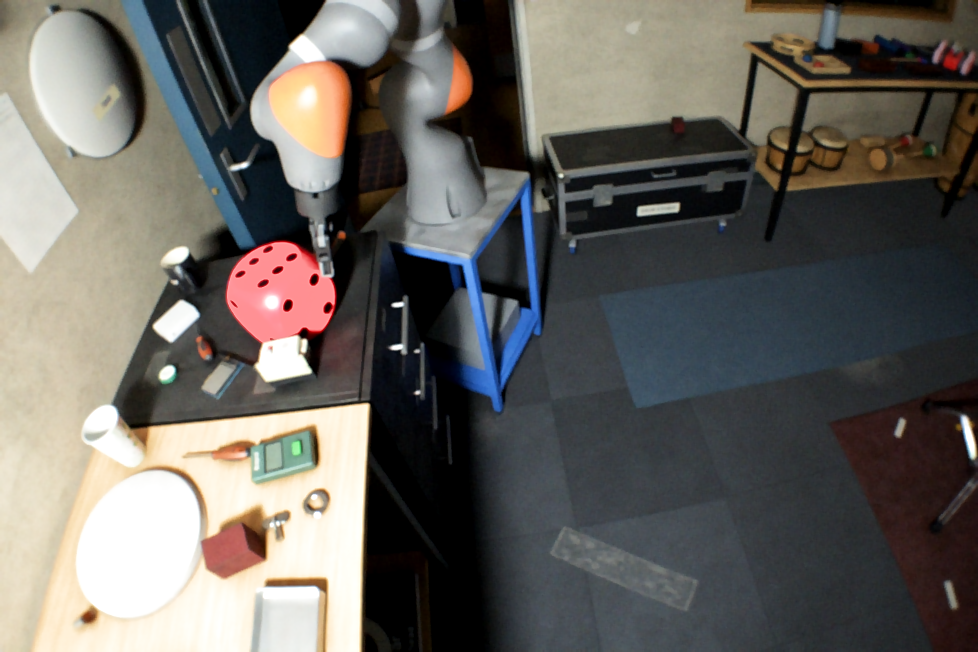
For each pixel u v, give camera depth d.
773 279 2.130
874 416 1.576
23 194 0.745
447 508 1.449
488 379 1.695
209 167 1.240
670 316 2.062
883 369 1.711
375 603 1.183
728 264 2.241
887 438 1.505
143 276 1.119
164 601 0.612
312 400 0.868
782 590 1.251
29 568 0.620
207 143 1.204
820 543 1.321
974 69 1.775
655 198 2.182
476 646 1.284
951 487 1.320
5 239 0.698
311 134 0.715
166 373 0.941
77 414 0.830
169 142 1.279
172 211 1.276
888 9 1.928
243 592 0.629
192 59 1.135
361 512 0.709
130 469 0.795
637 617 1.282
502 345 1.846
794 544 1.339
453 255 1.321
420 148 1.275
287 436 0.791
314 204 0.808
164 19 1.002
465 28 5.579
